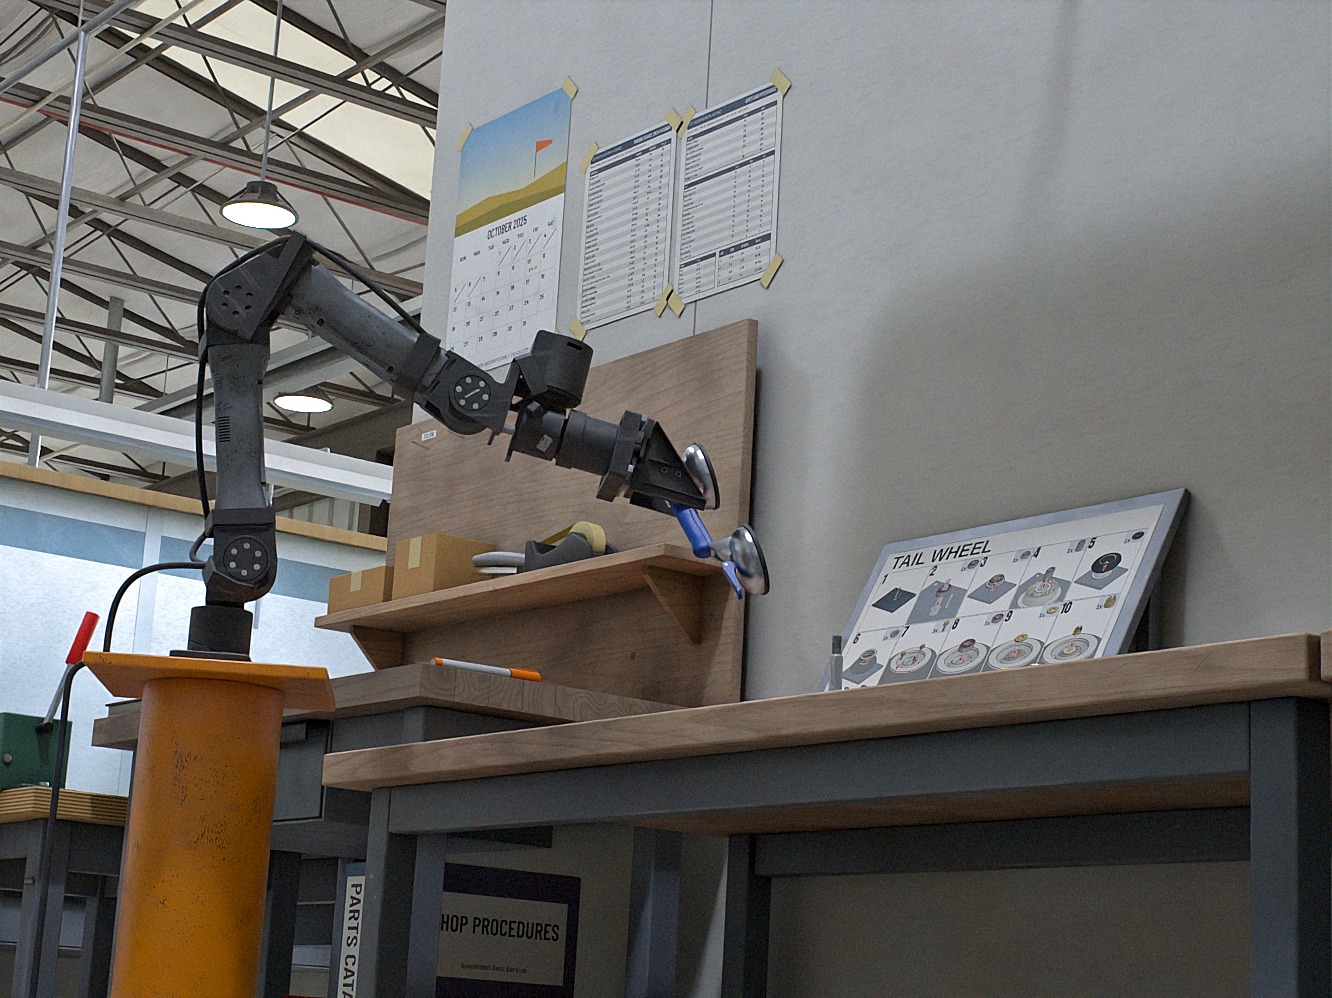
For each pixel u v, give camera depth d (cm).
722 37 335.8
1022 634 256.0
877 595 281.8
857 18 312.6
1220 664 166.8
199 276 1595.6
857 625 280.6
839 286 305.4
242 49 1094.0
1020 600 260.4
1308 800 165.4
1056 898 257.5
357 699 283.5
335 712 290.5
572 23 367.9
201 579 630.0
